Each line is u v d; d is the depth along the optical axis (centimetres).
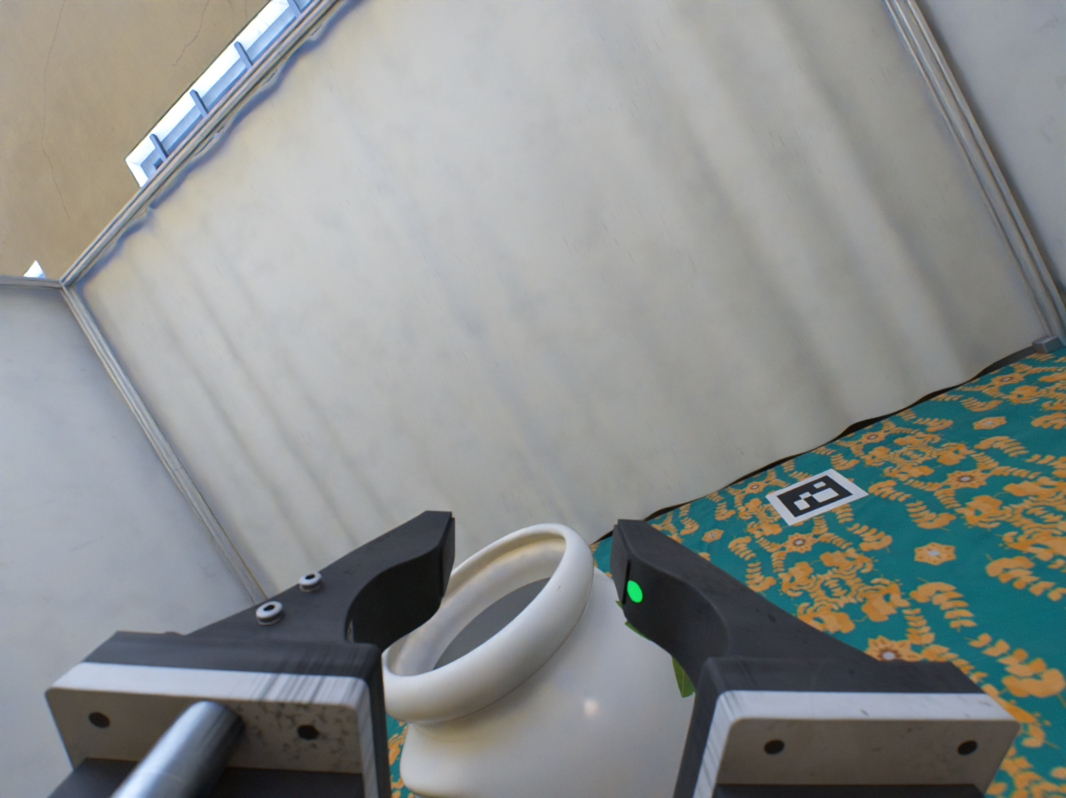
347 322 83.0
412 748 20.6
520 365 77.1
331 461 89.5
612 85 64.0
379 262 79.6
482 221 73.5
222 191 83.9
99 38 87.3
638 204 67.2
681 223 65.4
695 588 9.7
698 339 69.1
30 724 63.0
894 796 5.8
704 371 69.8
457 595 30.1
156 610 82.8
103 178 93.3
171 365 94.4
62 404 85.7
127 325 94.5
